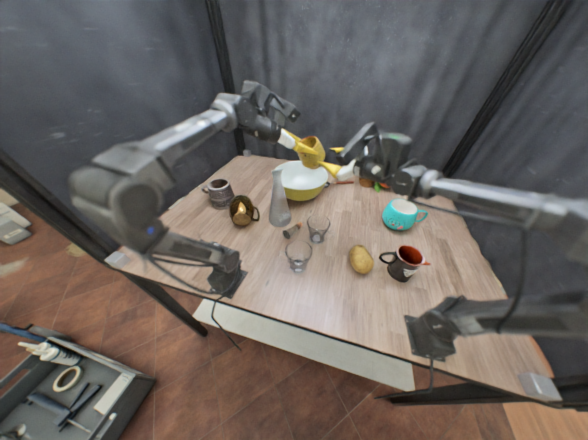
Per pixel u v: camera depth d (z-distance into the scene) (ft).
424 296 1.826
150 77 2.083
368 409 3.256
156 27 2.028
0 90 1.233
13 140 1.315
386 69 2.610
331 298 1.778
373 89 2.792
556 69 1.841
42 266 5.070
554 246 1.566
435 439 3.029
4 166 1.229
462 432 3.096
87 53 1.581
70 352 3.324
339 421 3.138
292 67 2.877
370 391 3.431
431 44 2.340
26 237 5.769
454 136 2.918
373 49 2.520
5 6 1.182
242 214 2.264
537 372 1.411
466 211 2.701
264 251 2.162
